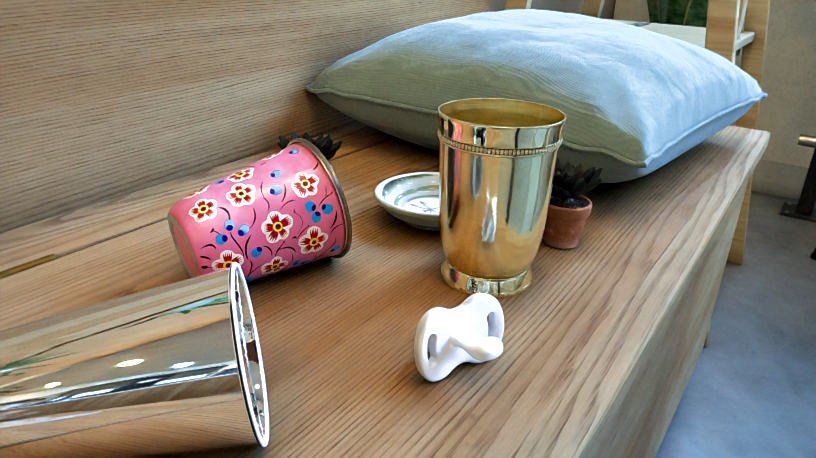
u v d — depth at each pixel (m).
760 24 1.227
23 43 0.431
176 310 0.230
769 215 1.691
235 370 0.222
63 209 0.487
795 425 0.911
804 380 1.012
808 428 0.905
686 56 0.596
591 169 0.438
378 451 0.261
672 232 0.484
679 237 0.475
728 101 0.635
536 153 0.341
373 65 0.628
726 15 0.907
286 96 0.657
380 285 0.393
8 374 0.219
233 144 0.614
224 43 0.574
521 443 0.268
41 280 0.387
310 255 0.387
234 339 0.222
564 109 0.500
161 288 0.245
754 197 1.821
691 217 0.514
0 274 0.389
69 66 0.462
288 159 0.381
